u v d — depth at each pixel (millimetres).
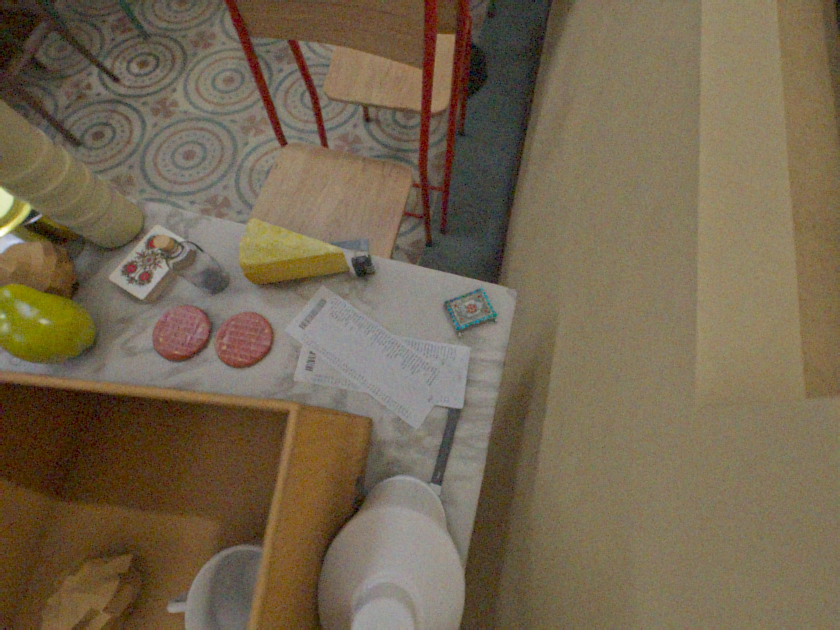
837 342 211
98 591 309
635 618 208
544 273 601
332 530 241
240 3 621
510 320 435
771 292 220
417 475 384
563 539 318
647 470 228
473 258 1275
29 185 351
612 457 271
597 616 244
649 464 227
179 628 342
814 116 260
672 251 256
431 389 409
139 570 354
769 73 272
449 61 942
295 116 1468
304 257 403
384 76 928
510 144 1421
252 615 131
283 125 1455
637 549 220
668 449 214
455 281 450
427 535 213
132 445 390
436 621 190
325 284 450
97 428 396
